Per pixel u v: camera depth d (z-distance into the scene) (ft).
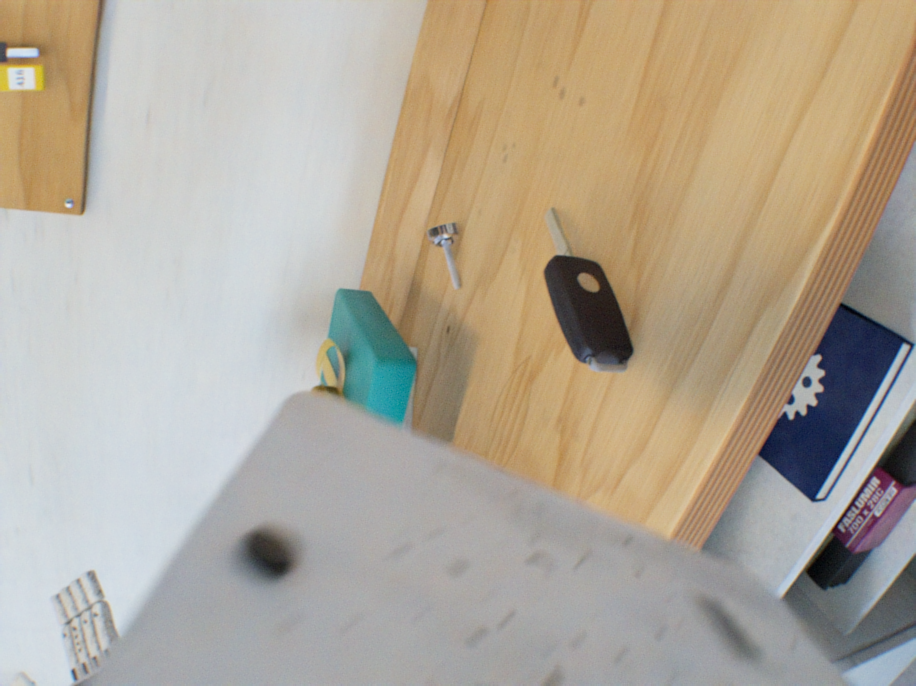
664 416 1.005
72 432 2.022
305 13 1.638
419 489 0.226
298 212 1.926
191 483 2.298
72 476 2.105
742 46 0.882
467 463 0.273
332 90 1.773
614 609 0.202
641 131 1.096
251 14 1.591
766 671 0.202
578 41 1.292
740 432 0.888
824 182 0.754
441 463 0.259
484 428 1.574
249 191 1.840
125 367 1.978
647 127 1.081
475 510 0.230
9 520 2.098
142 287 1.869
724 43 0.916
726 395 0.890
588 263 1.162
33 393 1.903
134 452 2.147
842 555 2.137
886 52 0.666
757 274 0.851
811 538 1.610
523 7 1.525
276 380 2.202
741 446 0.908
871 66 0.686
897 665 2.510
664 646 0.192
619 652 0.177
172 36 1.549
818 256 0.764
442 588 0.171
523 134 1.490
